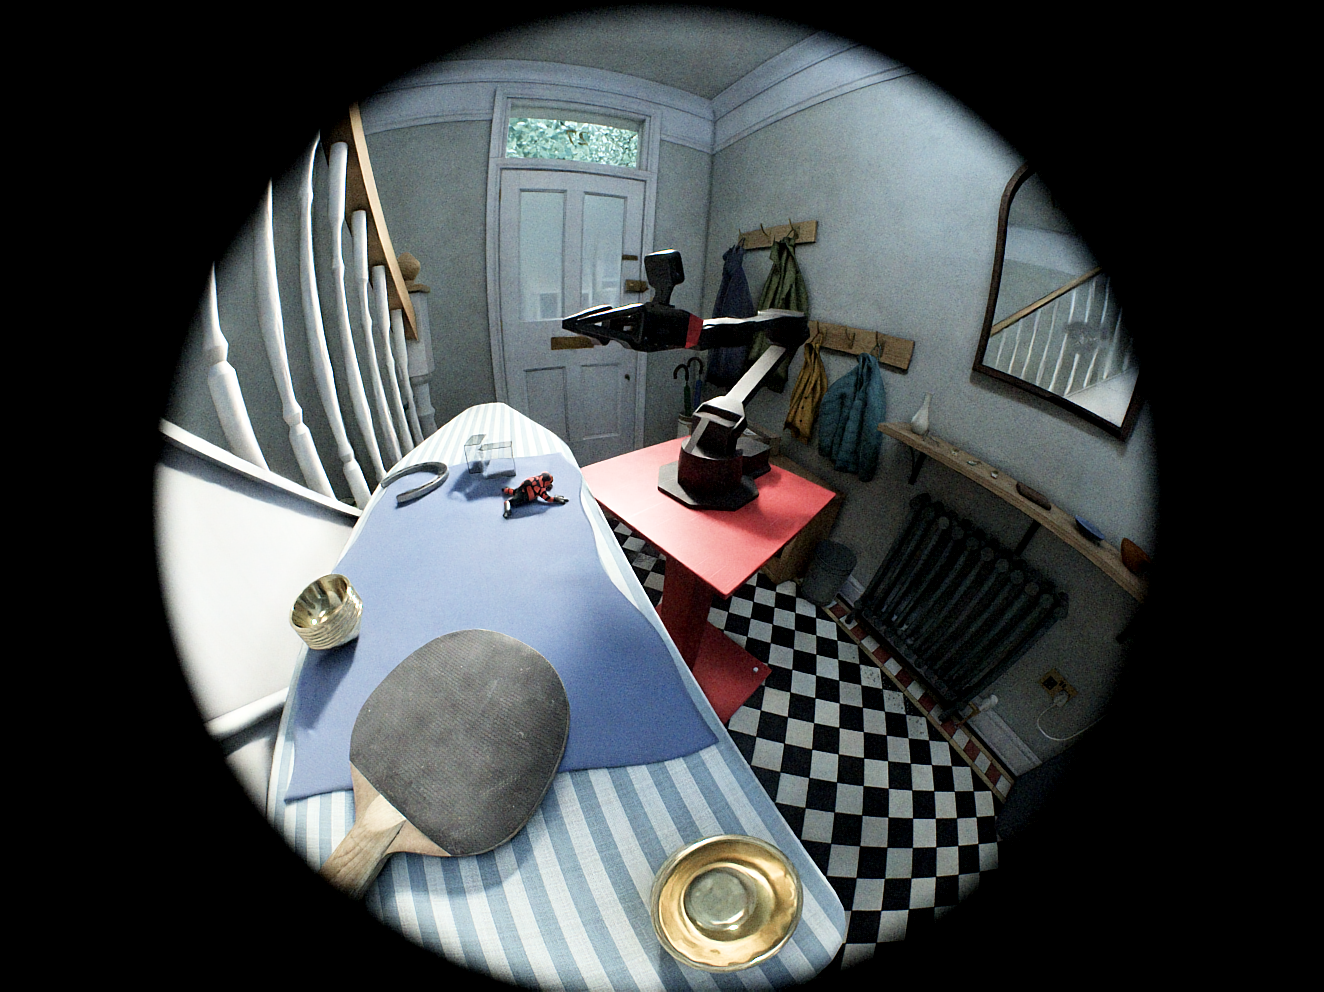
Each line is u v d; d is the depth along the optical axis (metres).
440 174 0.949
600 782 0.152
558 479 0.468
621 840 0.122
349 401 1.366
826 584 1.281
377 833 0.078
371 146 0.645
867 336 1.037
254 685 0.115
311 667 0.162
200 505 0.097
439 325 1.435
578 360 1.924
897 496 1.097
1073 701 0.396
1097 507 0.396
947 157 0.438
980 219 0.473
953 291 0.675
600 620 0.263
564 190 1.293
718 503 0.575
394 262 0.485
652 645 0.245
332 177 0.194
